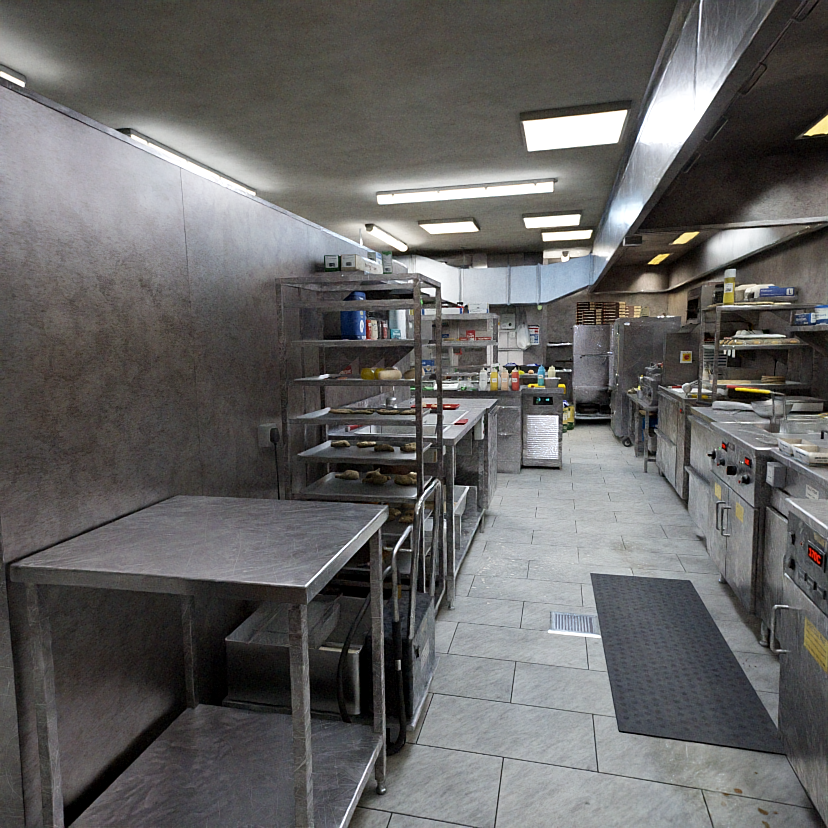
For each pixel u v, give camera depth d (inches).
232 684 84.30
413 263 341.61
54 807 57.20
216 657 86.94
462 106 131.12
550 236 291.72
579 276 322.11
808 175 148.39
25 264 55.56
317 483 111.86
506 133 148.77
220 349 86.49
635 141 148.73
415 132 146.79
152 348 72.28
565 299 386.64
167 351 74.99
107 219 65.20
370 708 80.71
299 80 117.20
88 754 64.09
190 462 79.89
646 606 121.82
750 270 213.73
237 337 90.96
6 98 53.90
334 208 229.26
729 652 104.45
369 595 83.66
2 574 54.08
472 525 152.32
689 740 82.36
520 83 120.13
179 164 76.90
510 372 351.98
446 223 252.92
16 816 57.13
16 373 54.73
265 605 95.17
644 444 258.34
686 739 82.49
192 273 79.86
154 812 61.56
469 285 336.02
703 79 73.95
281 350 100.07
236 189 90.11
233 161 168.72
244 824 59.67
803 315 145.37
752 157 150.41
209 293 83.69
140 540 59.35
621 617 117.17
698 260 293.16
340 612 93.93
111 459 66.04
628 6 93.85
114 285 66.20
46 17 95.55
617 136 148.09
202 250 82.03
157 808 62.05
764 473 101.91
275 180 188.70
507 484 224.12
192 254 79.84
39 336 57.01
